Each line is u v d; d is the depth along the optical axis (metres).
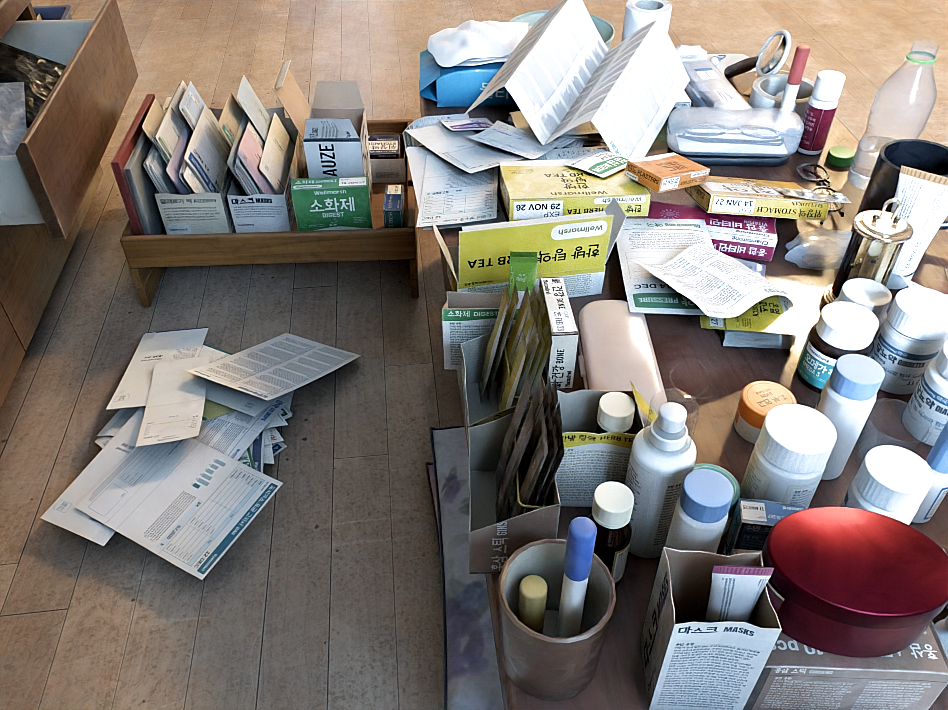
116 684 0.896
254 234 1.295
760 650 0.484
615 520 0.553
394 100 1.953
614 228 0.844
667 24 1.220
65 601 0.970
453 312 0.738
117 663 0.913
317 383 1.239
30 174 1.049
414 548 1.020
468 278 0.823
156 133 1.308
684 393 0.760
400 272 1.447
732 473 0.690
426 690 0.887
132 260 1.312
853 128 1.832
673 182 0.908
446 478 0.986
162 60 2.121
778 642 0.516
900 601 0.478
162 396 1.136
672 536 0.568
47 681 0.900
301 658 0.915
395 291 1.406
